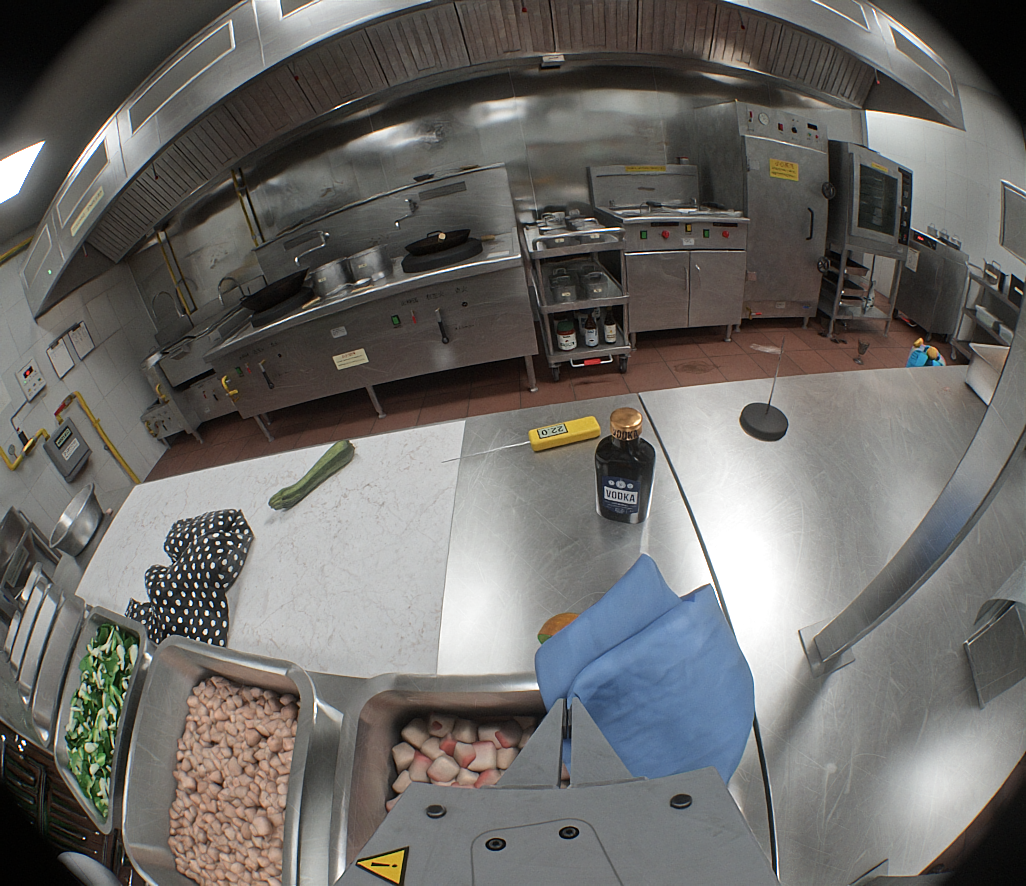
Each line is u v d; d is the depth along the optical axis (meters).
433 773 0.216
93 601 0.429
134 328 2.306
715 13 0.870
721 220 1.618
